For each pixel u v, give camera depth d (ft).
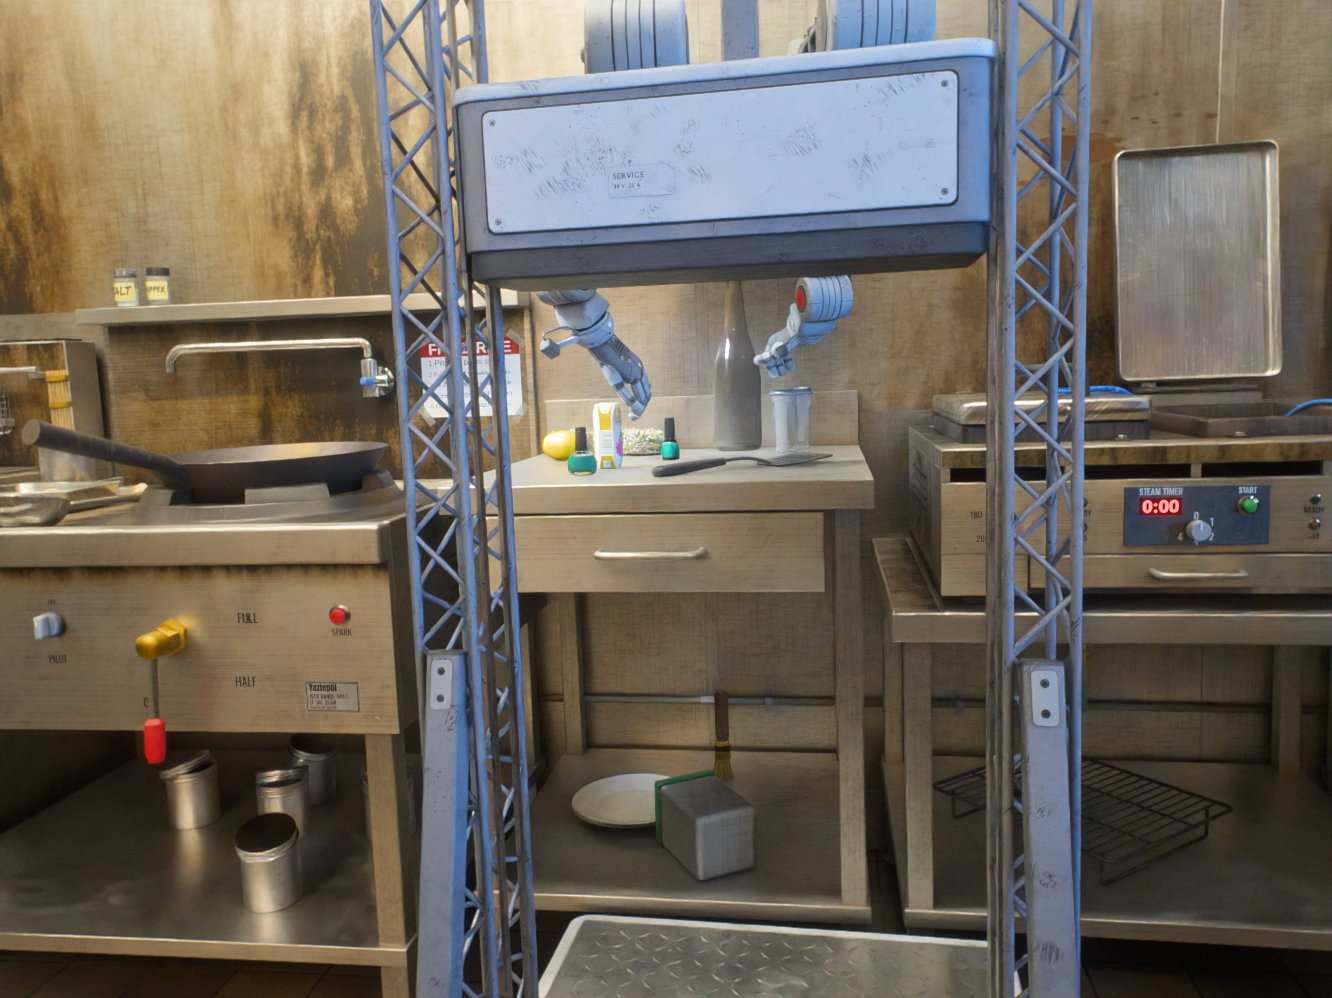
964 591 4.462
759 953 4.465
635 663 6.751
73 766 6.718
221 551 4.375
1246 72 5.785
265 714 4.513
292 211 6.712
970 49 2.575
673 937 4.614
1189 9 5.789
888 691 6.332
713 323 6.398
